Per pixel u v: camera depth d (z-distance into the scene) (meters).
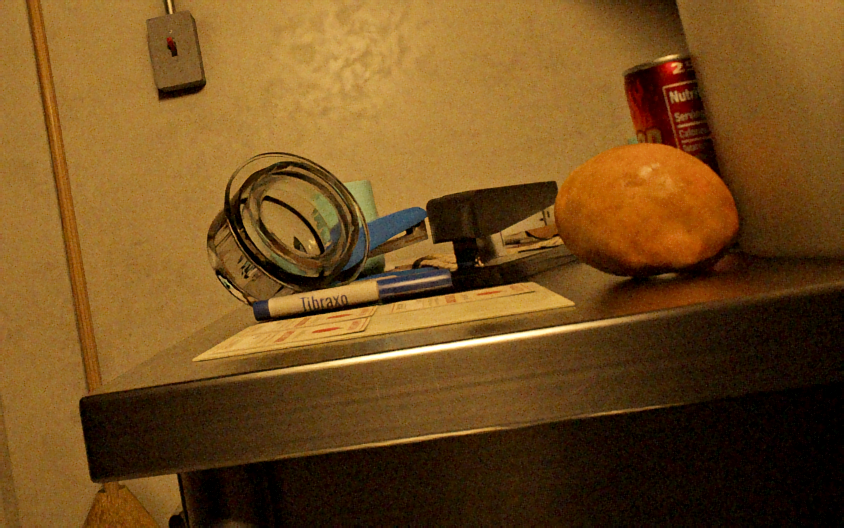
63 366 1.440
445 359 0.342
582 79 1.310
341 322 0.475
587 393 0.330
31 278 1.465
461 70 1.348
